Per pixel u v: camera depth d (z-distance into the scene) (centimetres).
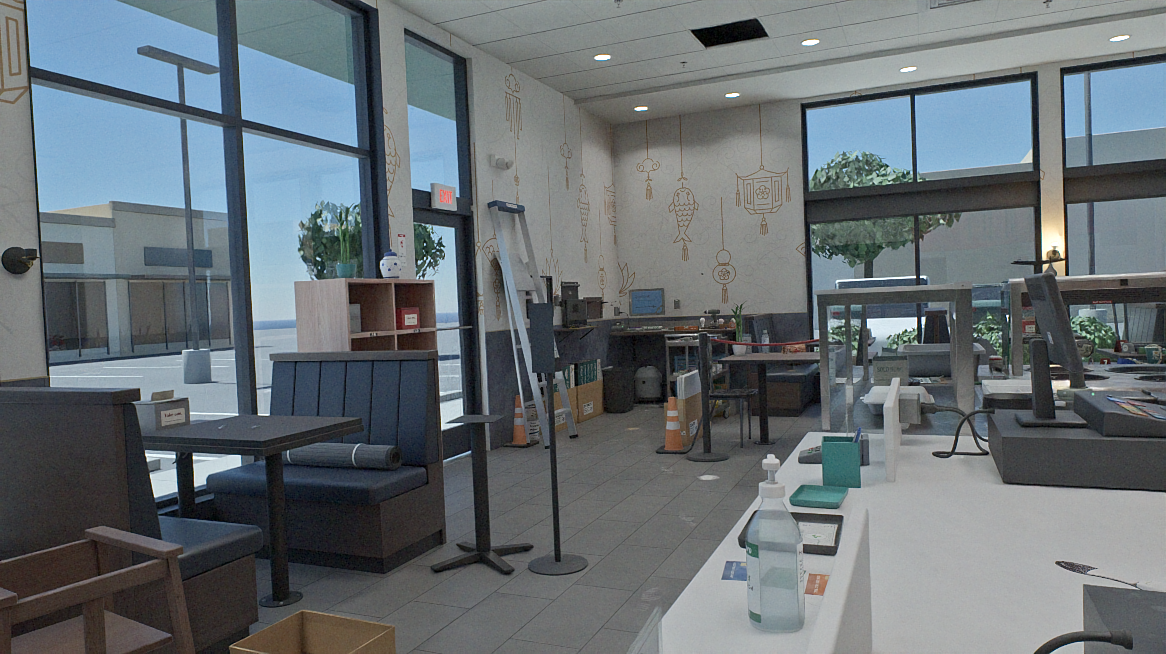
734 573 121.2
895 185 872.0
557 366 381.5
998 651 91.9
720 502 491.3
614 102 892.8
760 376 677.2
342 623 260.5
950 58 776.4
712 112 951.9
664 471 586.1
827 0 621.2
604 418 863.4
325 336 476.1
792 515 147.7
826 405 242.1
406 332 522.5
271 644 256.0
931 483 172.0
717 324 915.7
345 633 259.9
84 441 262.6
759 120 929.7
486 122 711.2
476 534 396.6
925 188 859.9
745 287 945.0
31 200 344.8
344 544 389.7
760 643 96.7
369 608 340.9
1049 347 187.6
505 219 738.9
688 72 803.6
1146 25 700.6
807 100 906.7
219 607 292.2
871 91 878.5
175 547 190.2
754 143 933.2
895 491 166.5
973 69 819.5
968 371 224.6
